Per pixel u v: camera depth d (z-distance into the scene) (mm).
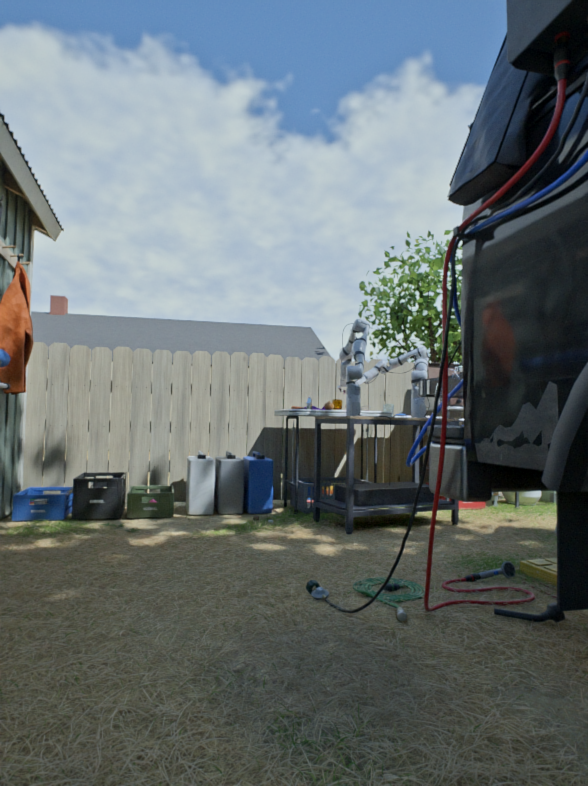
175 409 3994
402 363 3992
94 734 1083
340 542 2842
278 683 1307
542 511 3984
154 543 2722
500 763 994
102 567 2261
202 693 1257
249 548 2697
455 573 2263
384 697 1255
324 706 1211
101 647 1495
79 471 3803
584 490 1060
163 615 1729
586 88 1006
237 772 976
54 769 976
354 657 1466
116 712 1168
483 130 1287
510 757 1016
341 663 1428
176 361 4012
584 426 999
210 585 2089
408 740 1088
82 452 3814
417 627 1690
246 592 2010
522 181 1229
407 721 1156
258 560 2461
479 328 1377
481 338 1368
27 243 3700
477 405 1387
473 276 1411
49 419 3768
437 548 2786
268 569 2332
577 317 1051
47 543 2725
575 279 1056
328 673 1371
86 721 1123
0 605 1770
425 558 2500
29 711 1164
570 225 1076
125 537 2837
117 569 2233
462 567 2390
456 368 2262
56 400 3786
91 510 3348
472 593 2013
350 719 1134
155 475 3936
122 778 954
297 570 2323
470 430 1420
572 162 1077
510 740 1070
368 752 1044
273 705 1209
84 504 3339
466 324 1436
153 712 1171
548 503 4494
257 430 4145
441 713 1162
